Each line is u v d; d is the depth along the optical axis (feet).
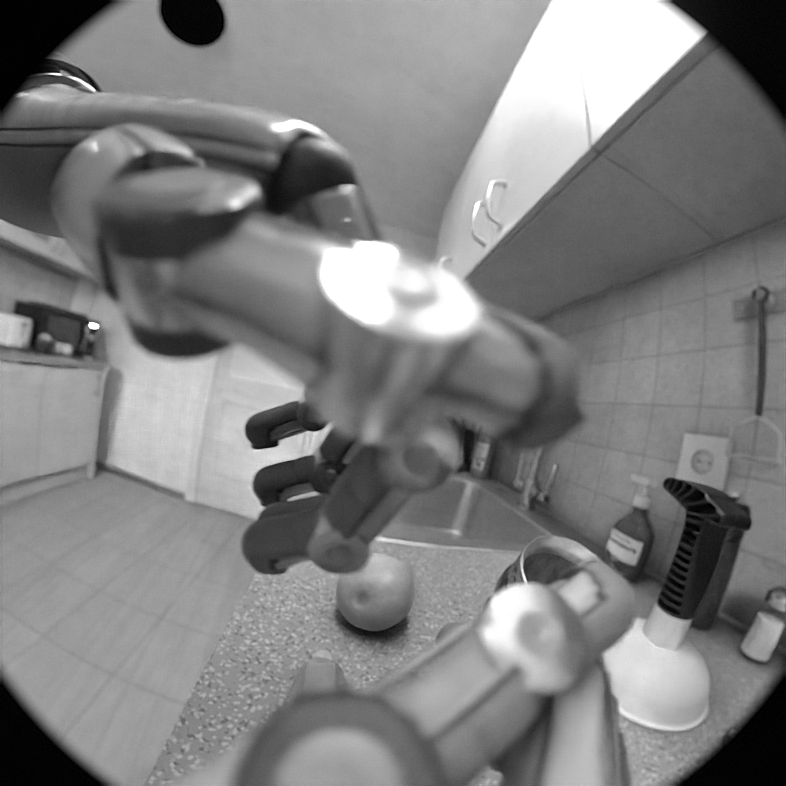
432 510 2.899
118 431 6.103
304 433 6.761
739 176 0.652
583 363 2.221
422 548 1.281
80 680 1.466
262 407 6.602
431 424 0.183
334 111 3.593
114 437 6.085
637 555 1.100
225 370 6.484
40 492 3.850
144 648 2.263
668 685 0.379
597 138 0.880
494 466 3.384
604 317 2.033
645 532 1.116
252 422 0.345
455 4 1.726
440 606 0.857
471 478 3.177
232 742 0.291
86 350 5.036
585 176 1.104
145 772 1.014
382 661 0.582
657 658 0.450
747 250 0.881
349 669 0.537
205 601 3.473
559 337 2.624
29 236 3.022
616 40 0.654
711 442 1.029
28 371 3.313
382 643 0.647
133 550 3.838
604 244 1.544
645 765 0.251
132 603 2.810
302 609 0.711
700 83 0.437
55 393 4.022
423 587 0.959
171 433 6.309
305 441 6.726
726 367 1.018
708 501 0.500
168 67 2.505
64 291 4.877
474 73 2.572
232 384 6.509
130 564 3.494
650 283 1.583
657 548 1.195
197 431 6.347
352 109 3.524
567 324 2.524
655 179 0.926
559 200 1.336
